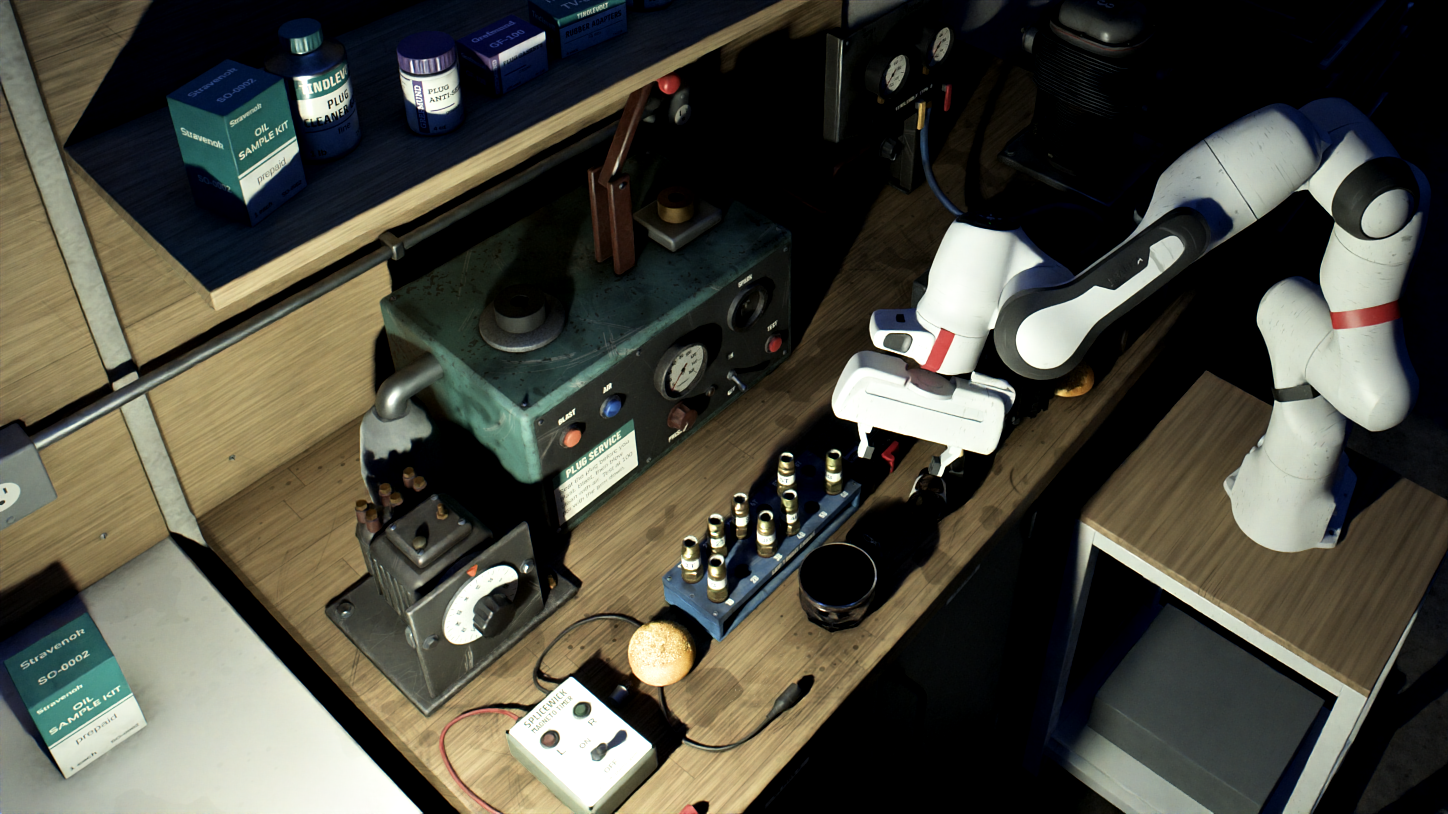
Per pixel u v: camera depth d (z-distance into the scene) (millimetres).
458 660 1203
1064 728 2028
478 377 1312
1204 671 2048
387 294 1493
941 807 2017
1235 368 3080
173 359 1255
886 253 1941
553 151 1670
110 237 1152
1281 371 1629
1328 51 2808
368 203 1077
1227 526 1736
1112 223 2072
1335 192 1366
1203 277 1973
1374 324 1496
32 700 1034
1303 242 3566
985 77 2434
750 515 1419
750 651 1308
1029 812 2025
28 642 1189
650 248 1538
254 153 1012
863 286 1867
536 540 1384
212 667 1193
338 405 1477
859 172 2118
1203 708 1983
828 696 1272
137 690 1161
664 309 1446
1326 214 3698
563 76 1297
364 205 1074
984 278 1367
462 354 1337
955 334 1370
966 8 2576
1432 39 4777
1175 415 1922
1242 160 1349
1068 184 2129
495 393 1297
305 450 1453
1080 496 2479
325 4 1287
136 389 1196
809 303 1820
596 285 1466
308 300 1352
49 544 1194
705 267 1521
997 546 1603
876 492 1528
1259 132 1359
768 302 1611
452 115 1180
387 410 1304
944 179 2129
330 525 1366
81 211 1125
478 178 1566
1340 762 2025
